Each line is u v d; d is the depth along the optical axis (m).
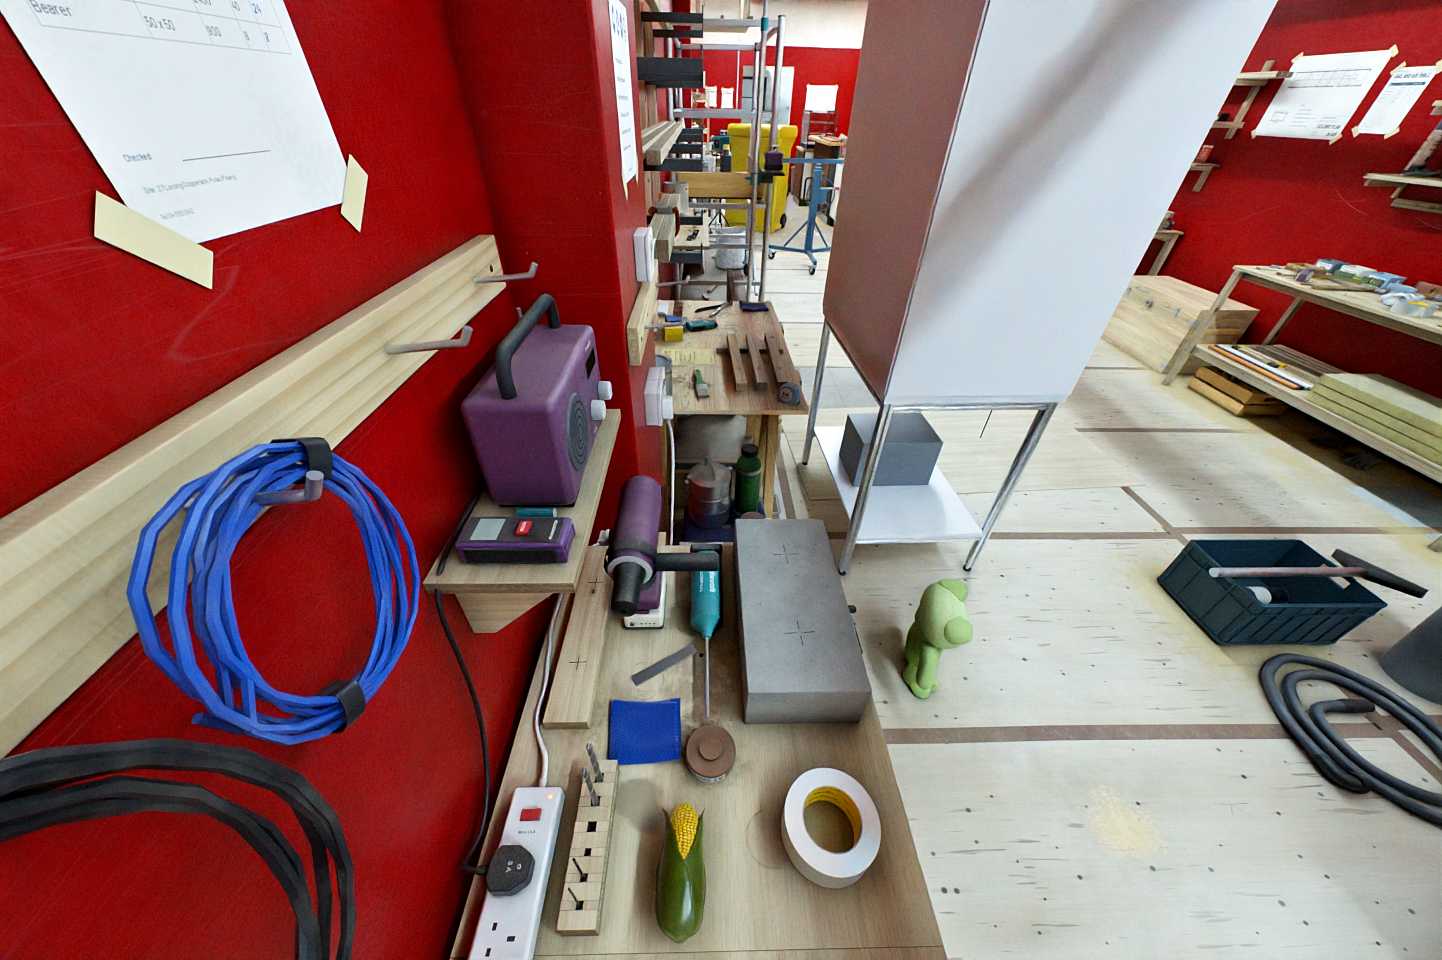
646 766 0.737
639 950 0.577
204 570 0.253
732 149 7.001
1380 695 1.637
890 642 1.800
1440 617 1.609
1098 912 1.205
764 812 0.692
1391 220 2.808
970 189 1.164
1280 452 2.862
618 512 0.817
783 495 2.461
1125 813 1.376
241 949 0.333
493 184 0.704
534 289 0.797
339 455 0.422
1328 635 1.789
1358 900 1.233
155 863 0.281
